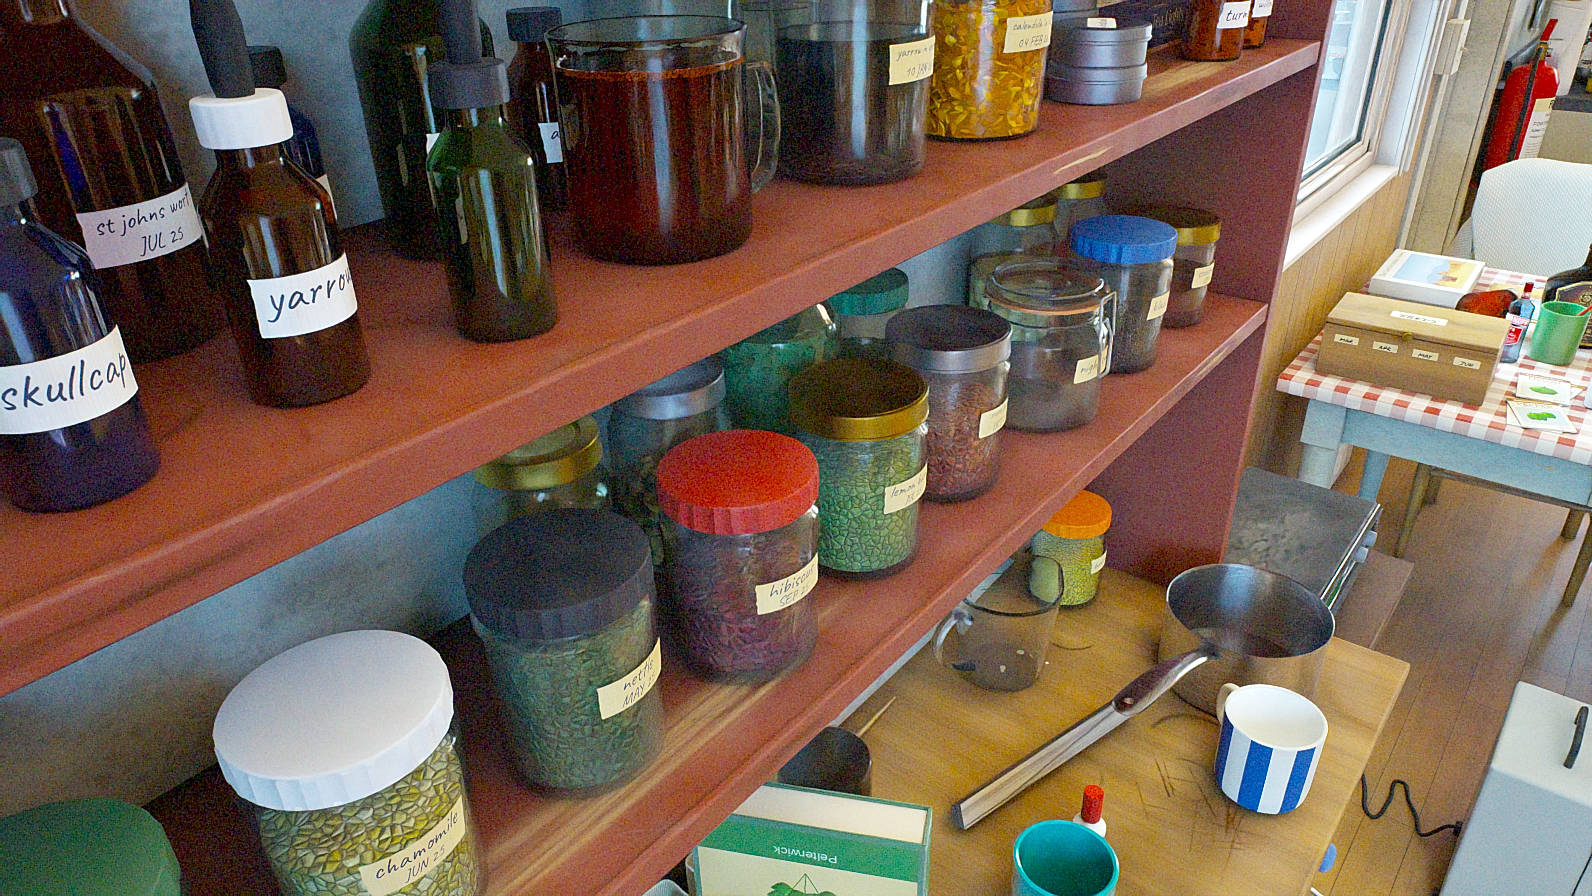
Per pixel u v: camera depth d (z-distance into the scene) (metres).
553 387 0.369
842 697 0.604
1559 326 2.018
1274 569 1.375
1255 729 1.028
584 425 0.603
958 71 0.635
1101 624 1.241
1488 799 1.722
